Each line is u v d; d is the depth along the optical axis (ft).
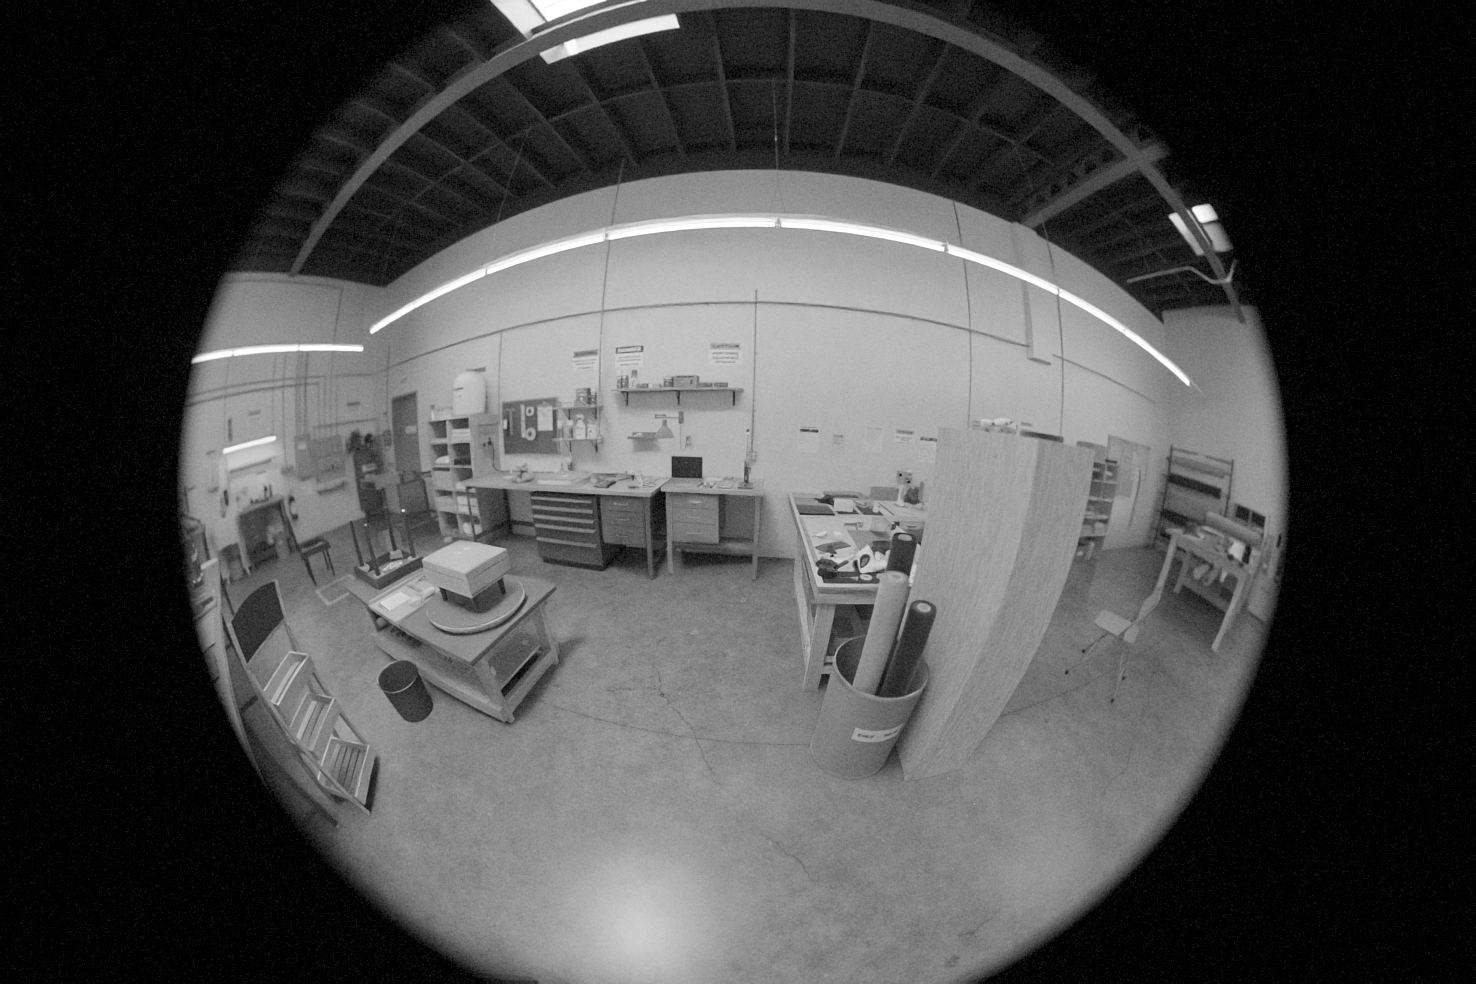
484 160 6.043
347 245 5.249
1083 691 3.568
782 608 8.545
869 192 8.418
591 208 9.369
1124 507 9.680
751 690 5.610
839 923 1.223
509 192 8.316
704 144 8.254
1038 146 3.449
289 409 5.765
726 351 10.407
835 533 6.931
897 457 10.667
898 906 1.256
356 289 8.304
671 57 3.594
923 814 2.601
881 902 1.396
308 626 3.336
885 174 7.958
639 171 8.725
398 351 11.386
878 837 2.428
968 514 3.318
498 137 4.820
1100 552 9.197
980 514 3.071
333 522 9.595
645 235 9.596
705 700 5.319
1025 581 2.440
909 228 8.628
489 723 3.818
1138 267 5.034
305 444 7.190
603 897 1.519
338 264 6.018
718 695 5.461
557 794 2.937
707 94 5.492
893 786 3.234
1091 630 5.314
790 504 10.574
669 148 8.369
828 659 5.549
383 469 13.188
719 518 9.962
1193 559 5.402
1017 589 2.466
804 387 10.459
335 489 9.795
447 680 3.941
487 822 2.024
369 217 5.125
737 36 2.807
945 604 3.600
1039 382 9.298
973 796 2.593
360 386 10.914
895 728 3.221
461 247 9.895
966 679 2.778
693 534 9.891
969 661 2.819
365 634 4.456
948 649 3.312
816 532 7.342
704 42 3.042
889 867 1.906
